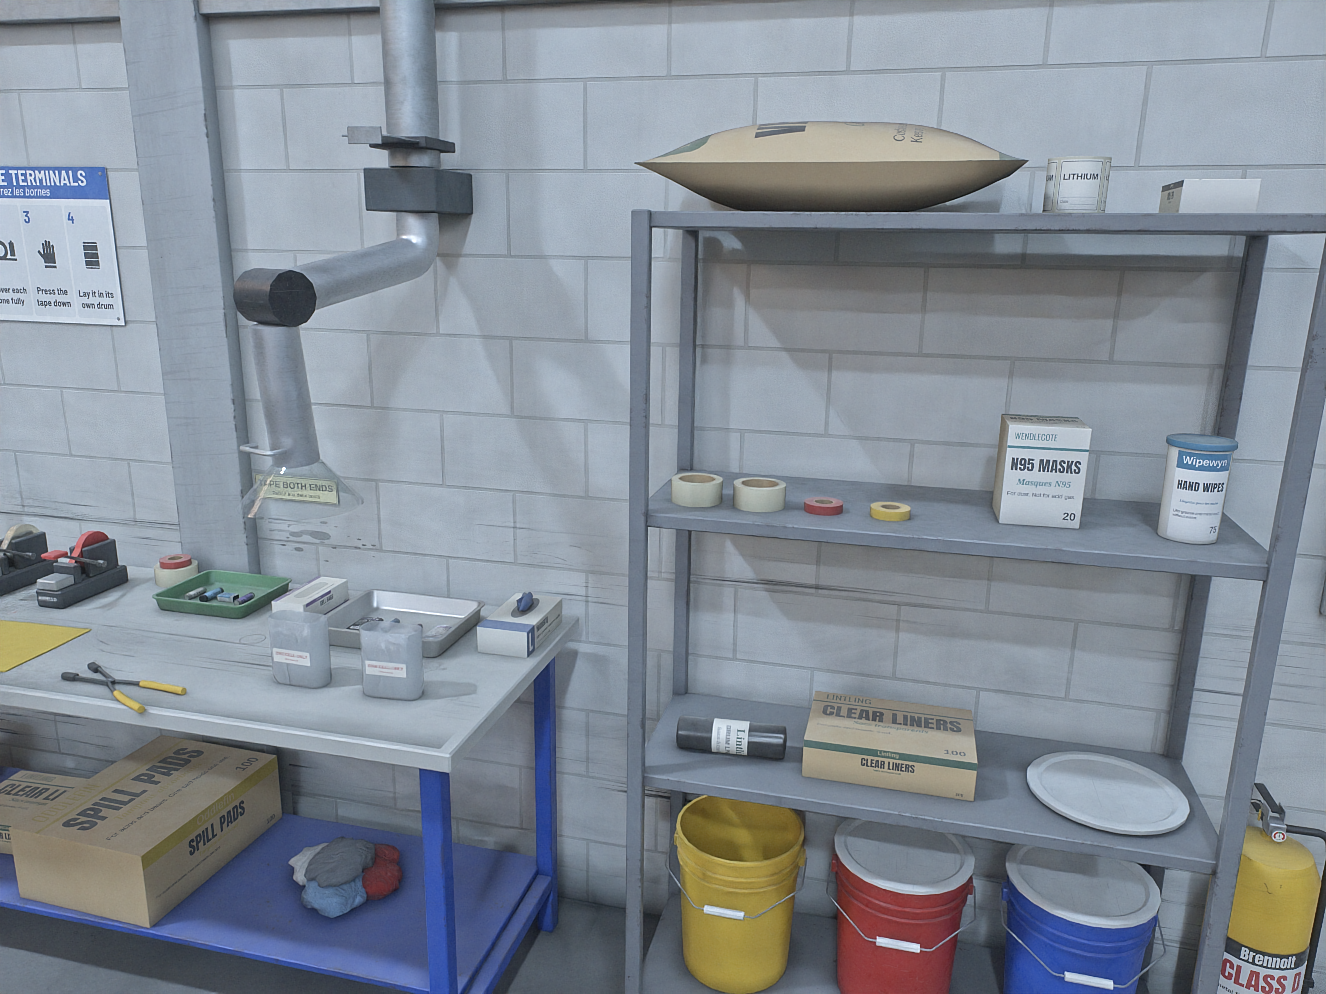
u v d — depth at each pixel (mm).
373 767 2915
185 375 2694
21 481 2989
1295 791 2267
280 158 2525
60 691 2093
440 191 2256
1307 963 2207
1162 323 2104
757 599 2485
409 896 2541
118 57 2571
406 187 2247
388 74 2223
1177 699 2229
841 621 2443
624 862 2773
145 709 2020
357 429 2657
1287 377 2070
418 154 2256
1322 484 2102
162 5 2452
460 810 2873
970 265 2172
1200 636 2184
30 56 2635
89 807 2563
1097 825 1968
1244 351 2029
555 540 2588
